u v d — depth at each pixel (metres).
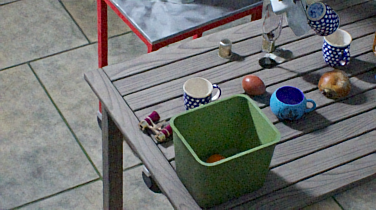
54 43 4.312
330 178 2.749
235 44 3.179
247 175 2.623
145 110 2.927
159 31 3.268
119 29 4.406
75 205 3.612
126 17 3.335
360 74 3.107
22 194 3.641
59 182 3.694
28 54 4.248
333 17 2.873
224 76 3.057
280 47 3.177
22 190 3.656
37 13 4.469
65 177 3.714
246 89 2.971
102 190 3.674
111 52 4.282
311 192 2.706
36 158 3.782
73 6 4.519
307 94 3.012
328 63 3.107
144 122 2.848
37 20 4.430
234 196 2.663
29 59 4.223
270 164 2.780
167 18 3.323
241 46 3.173
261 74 3.073
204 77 3.049
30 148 3.821
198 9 3.369
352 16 3.319
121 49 4.300
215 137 2.753
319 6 2.858
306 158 2.803
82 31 4.392
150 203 3.636
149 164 2.759
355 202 3.682
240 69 3.086
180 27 3.289
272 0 2.767
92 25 4.419
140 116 2.906
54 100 4.034
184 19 3.323
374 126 2.916
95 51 4.282
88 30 4.391
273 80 3.054
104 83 3.009
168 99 2.969
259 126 2.674
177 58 3.114
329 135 2.879
